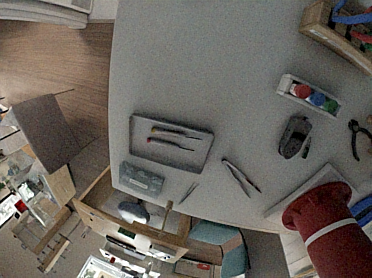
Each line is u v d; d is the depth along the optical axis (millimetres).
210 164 290
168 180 339
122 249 2779
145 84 245
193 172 289
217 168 290
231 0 156
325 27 103
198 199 348
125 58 231
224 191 316
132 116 275
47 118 1032
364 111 155
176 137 275
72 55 1204
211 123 250
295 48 161
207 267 2608
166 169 324
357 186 218
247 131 240
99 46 1111
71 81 1347
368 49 83
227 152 268
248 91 210
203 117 248
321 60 154
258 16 157
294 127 192
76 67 1257
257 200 307
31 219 2377
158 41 207
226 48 190
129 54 227
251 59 188
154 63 225
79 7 834
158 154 304
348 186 199
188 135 267
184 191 345
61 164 1102
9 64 1491
